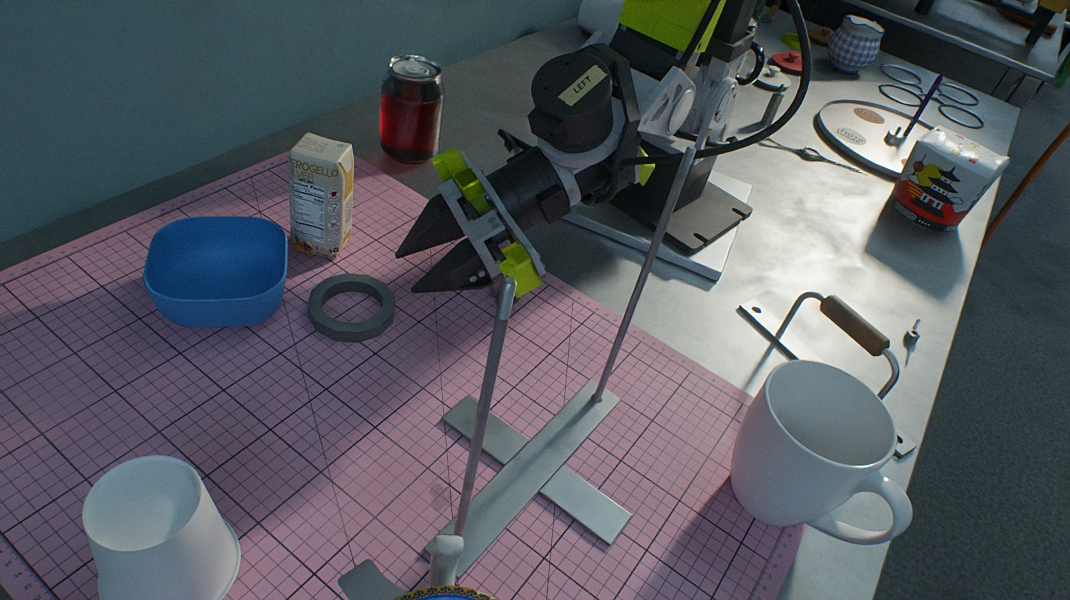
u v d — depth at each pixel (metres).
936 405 1.803
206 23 0.626
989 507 1.582
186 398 0.475
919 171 0.818
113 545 0.327
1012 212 2.705
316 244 0.587
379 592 0.305
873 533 0.429
